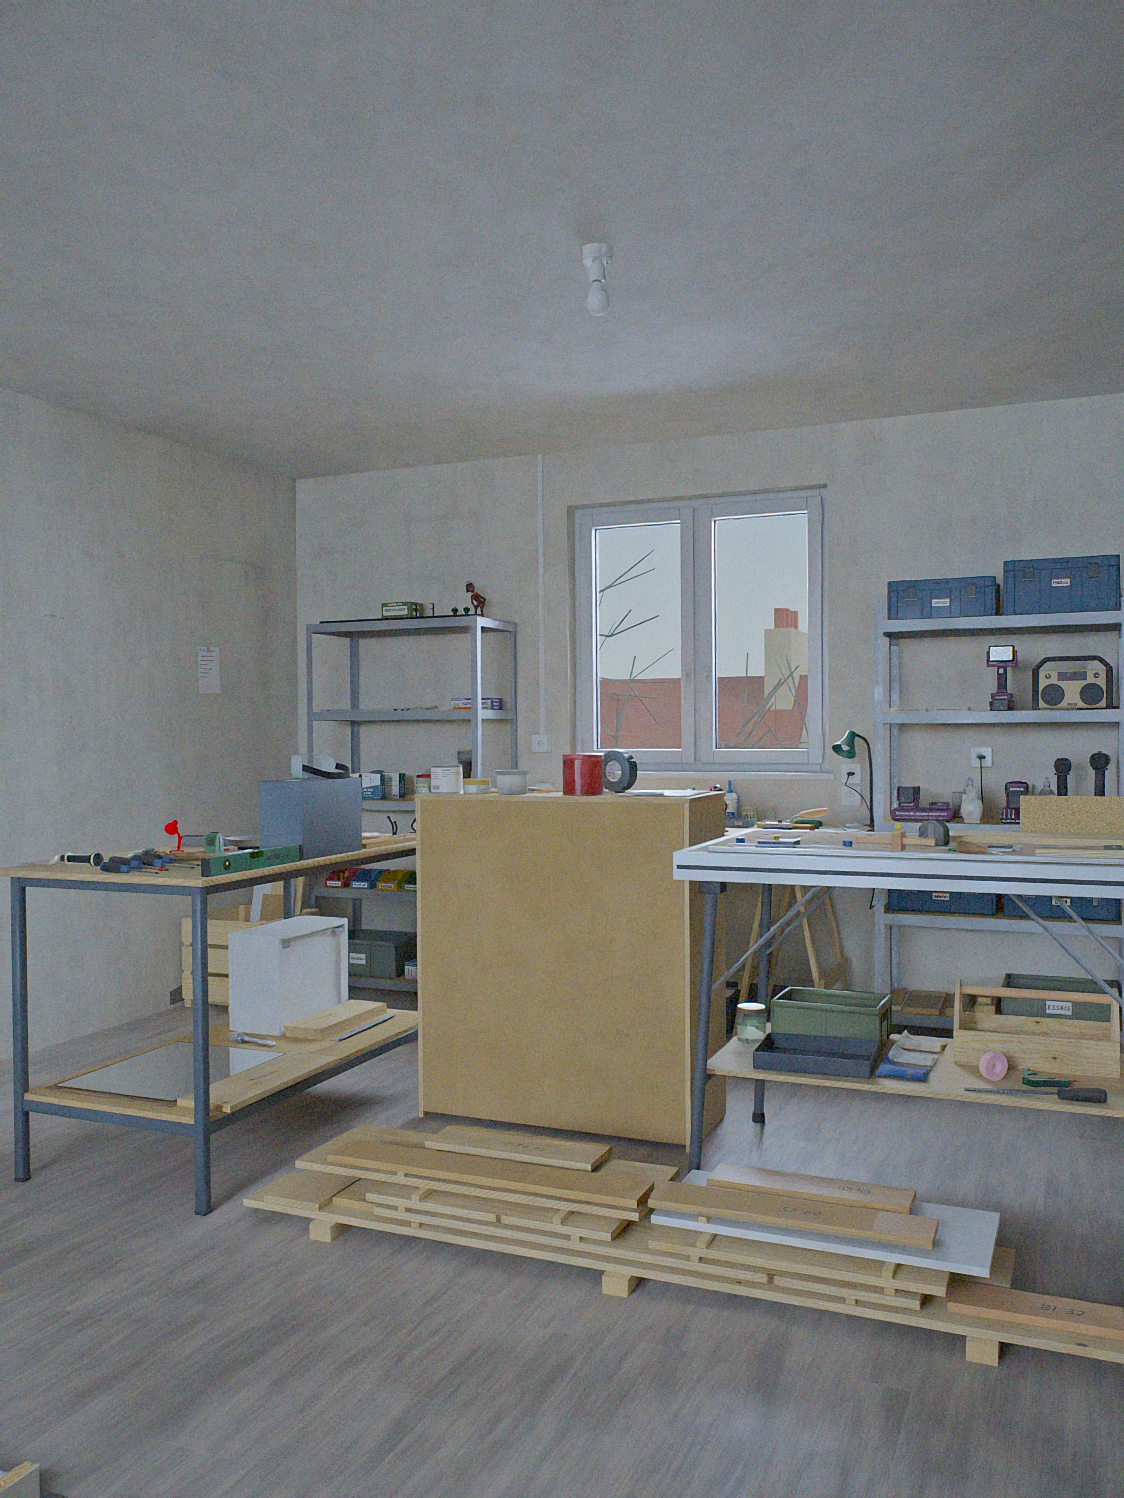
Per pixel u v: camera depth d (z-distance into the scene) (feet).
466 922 12.338
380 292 11.765
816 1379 7.453
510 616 18.937
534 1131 12.106
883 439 16.686
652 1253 8.595
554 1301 8.498
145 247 10.632
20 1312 8.398
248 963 12.961
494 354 13.730
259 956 12.903
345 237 10.451
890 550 16.677
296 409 16.002
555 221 10.156
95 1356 7.796
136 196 9.621
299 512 20.427
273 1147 11.699
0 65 7.723
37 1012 15.396
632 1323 8.175
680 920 11.453
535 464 18.724
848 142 8.826
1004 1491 6.347
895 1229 8.212
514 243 10.608
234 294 11.788
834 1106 12.832
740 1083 13.691
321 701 20.324
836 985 17.072
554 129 8.601
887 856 9.607
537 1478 6.488
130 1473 6.560
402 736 19.730
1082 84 8.054
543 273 11.309
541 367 14.236
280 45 7.523
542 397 15.518
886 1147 11.565
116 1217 10.035
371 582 19.904
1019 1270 8.926
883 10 7.205
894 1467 6.560
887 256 10.966
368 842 12.422
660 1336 7.997
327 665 20.265
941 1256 8.029
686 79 7.953
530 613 18.803
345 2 7.085
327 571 20.232
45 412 15.522
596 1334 8.030
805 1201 8.709
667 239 10.547
